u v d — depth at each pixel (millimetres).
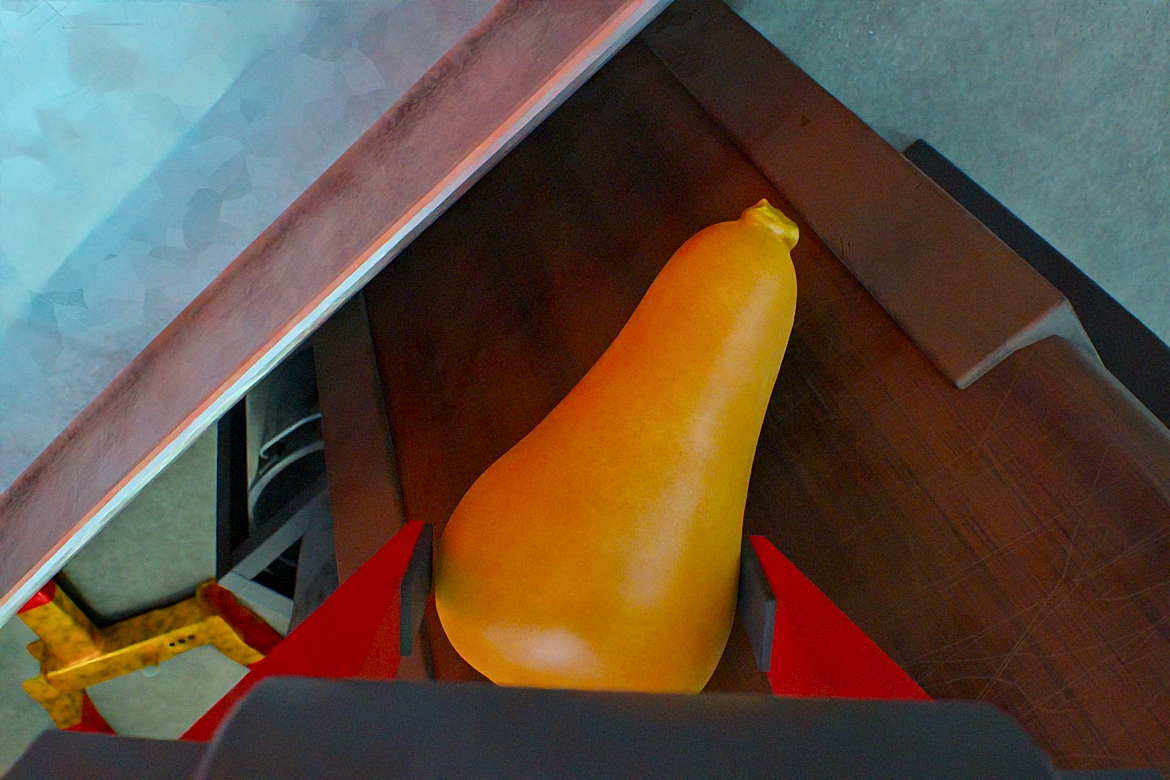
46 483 324
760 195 332
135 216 299
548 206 412
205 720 142
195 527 1568
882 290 274
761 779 70
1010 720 79
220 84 283
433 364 405
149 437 284
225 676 1788
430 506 357
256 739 72
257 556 1027
